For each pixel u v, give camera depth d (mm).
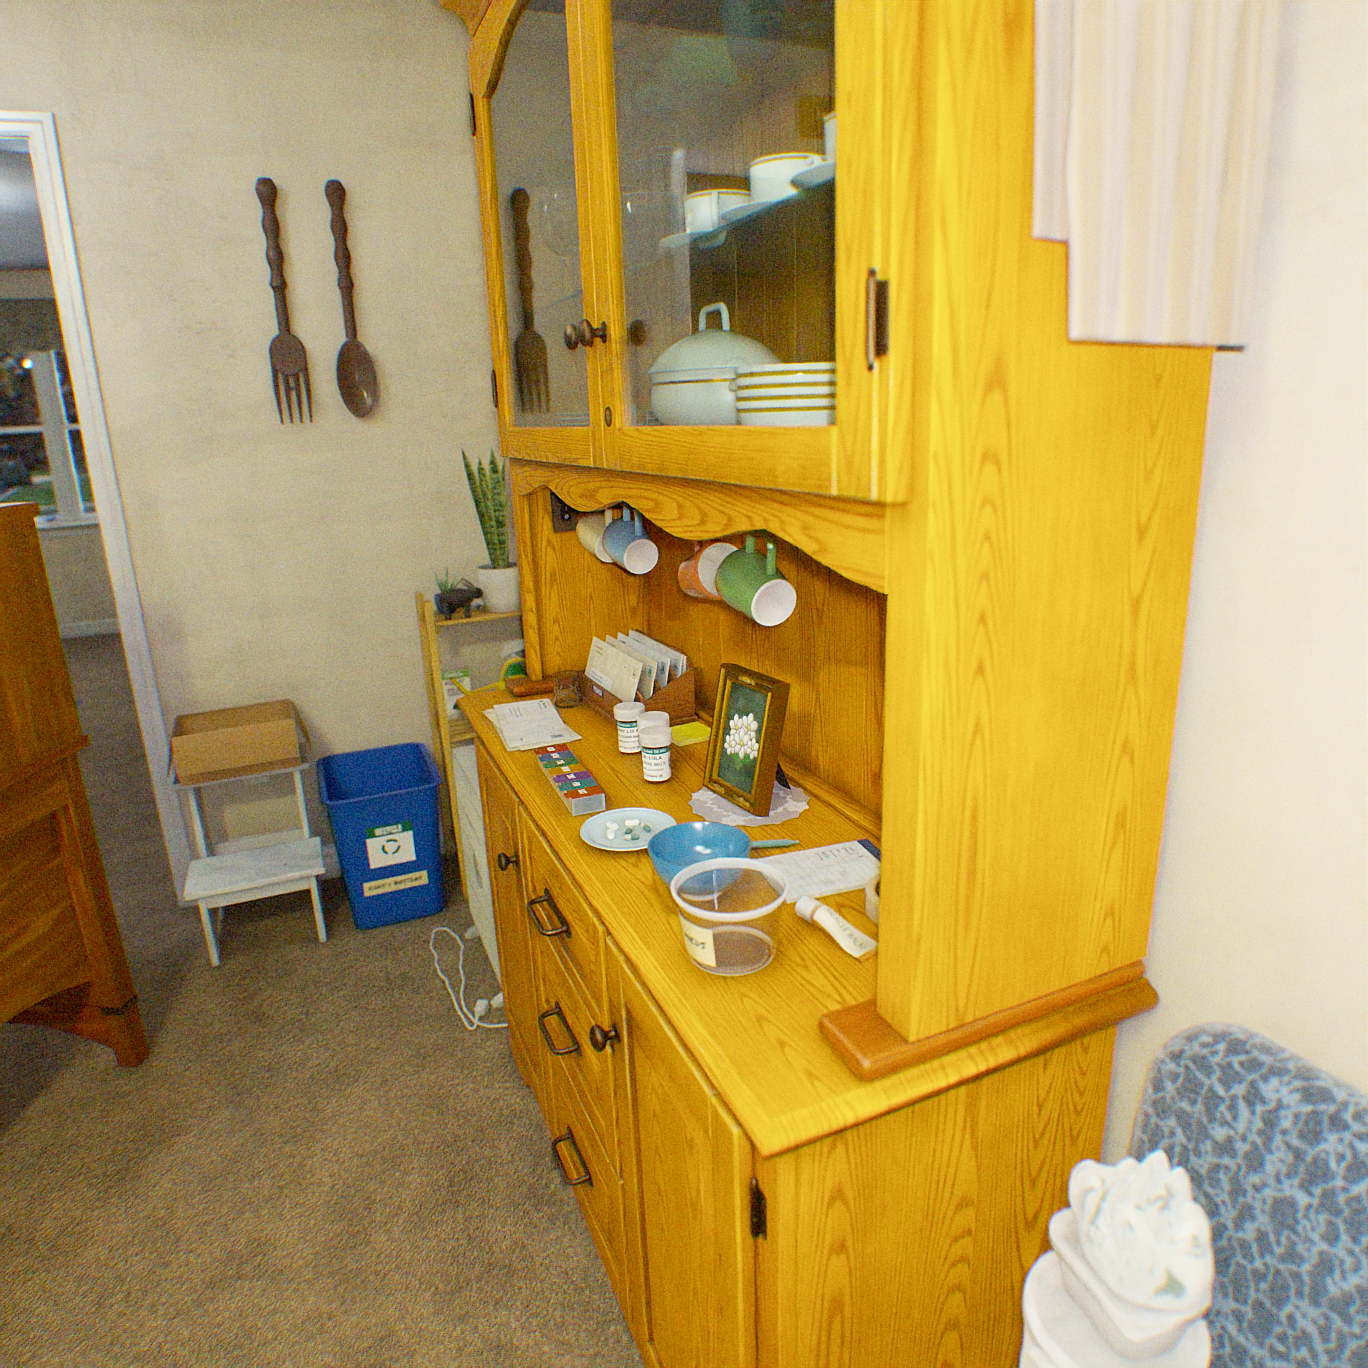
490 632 2880
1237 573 743
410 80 2424
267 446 2504
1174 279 572
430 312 2587
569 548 1813
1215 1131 684
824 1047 777
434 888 2587
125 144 2209
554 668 1860
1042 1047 786
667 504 1052
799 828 1189
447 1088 1922
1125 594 719
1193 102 545
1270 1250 645
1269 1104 651
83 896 1883
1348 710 675
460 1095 1901
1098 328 551
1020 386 631
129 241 2263
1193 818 815
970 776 699
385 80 2401
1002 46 564
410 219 2508
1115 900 805
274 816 2748
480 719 1673
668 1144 966
